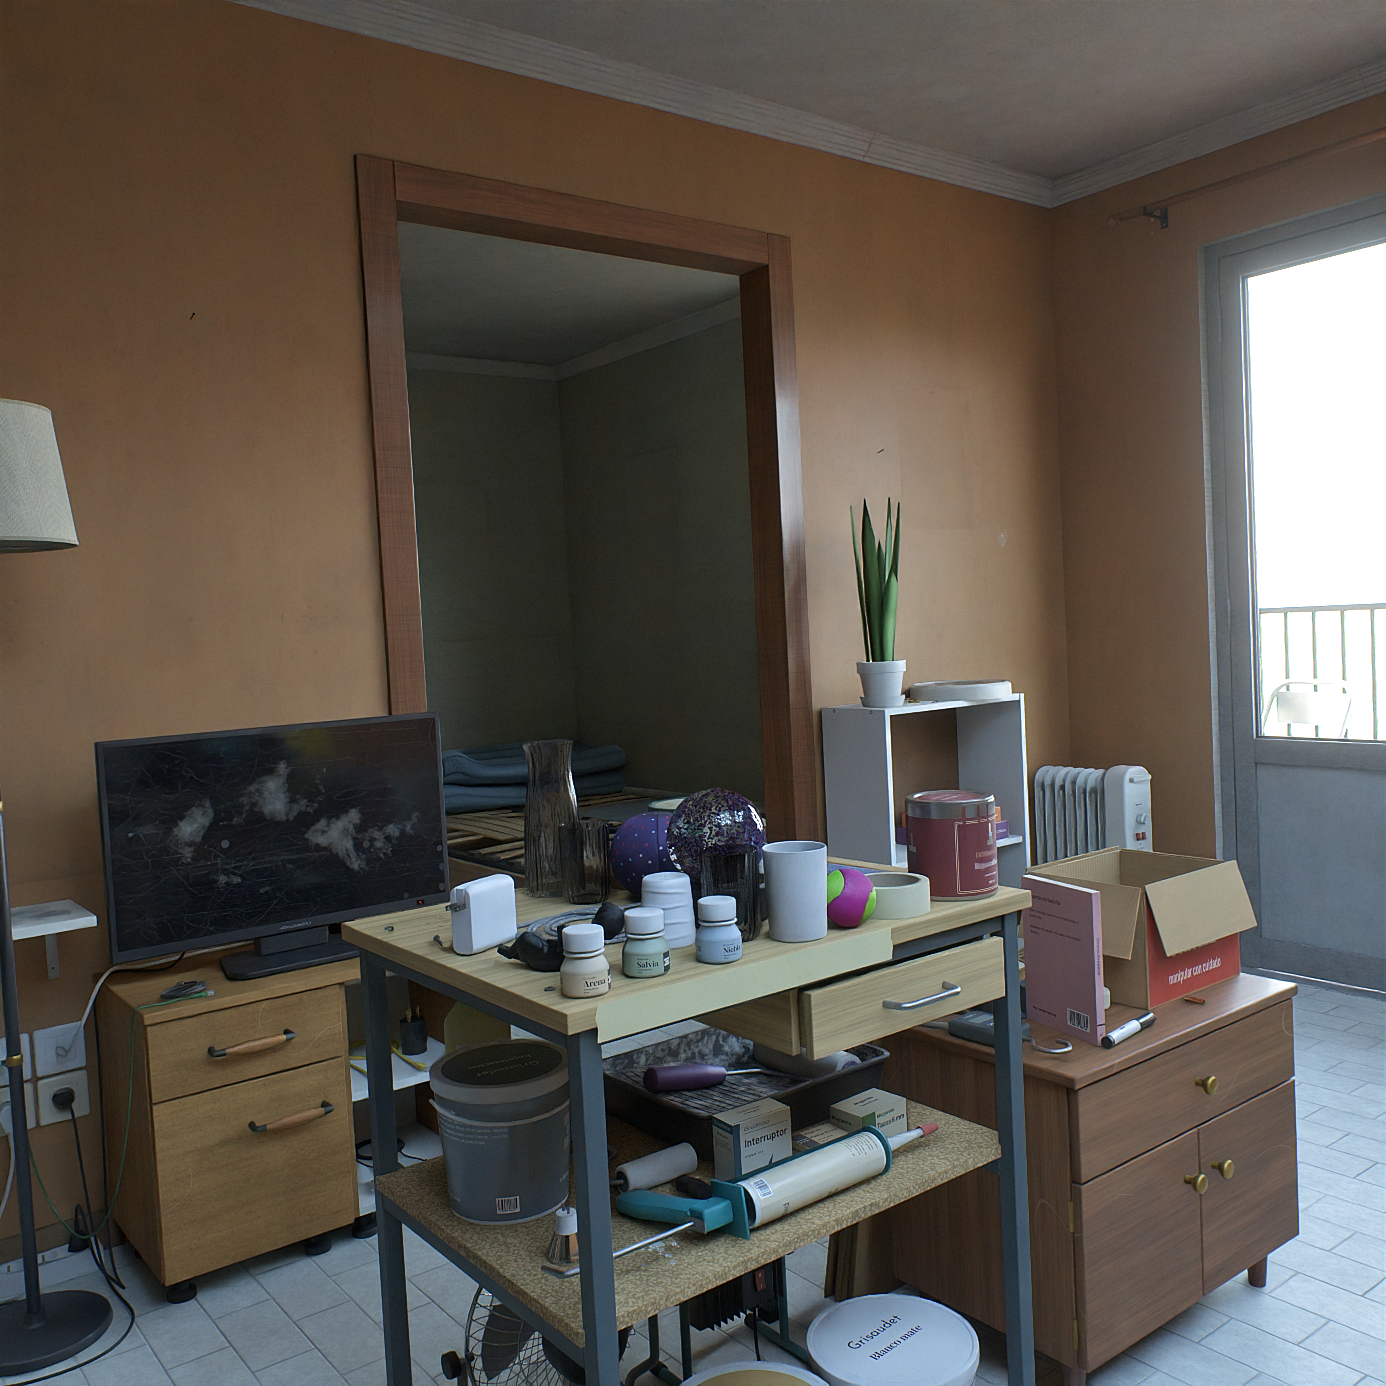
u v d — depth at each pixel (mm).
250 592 2526
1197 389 3704
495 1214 1447
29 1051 2284
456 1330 2027
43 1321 2062
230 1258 2153
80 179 2333
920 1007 1468
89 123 2342
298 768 2374
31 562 2288
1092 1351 1687
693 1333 1983
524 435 6326
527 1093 1436
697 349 5531
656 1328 1782
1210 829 3769
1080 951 1785
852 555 3537
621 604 6131
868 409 3571
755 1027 1440
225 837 2294
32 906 2276
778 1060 1860
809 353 3434
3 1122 2234
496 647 6239
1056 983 1836
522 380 6317
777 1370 1552
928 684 3687
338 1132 2267
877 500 3595
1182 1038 1805
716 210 3236
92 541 2349
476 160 2823
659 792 5680
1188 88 3316
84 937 2346
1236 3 2854
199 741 2265
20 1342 2014
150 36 2405
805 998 1371
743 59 3010
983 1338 1929
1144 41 3024
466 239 4267
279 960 2308
